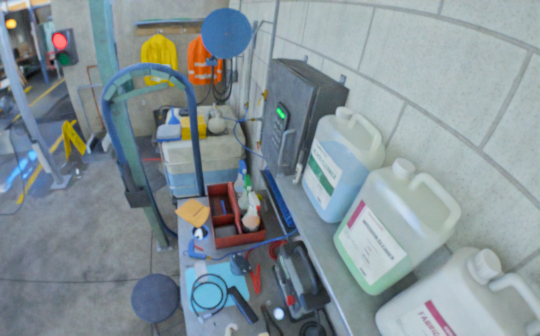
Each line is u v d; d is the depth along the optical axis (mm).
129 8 2112
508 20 189
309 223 542
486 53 245
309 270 713
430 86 375
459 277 201
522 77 195
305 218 554
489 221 271
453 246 342
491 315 150
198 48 2664
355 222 409
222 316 798
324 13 686
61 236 1693
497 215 257
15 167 2245
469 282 191
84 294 1342
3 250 1309
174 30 2481
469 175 313
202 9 2436
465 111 309
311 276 697
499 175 255
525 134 205
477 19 241
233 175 1979
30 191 2004
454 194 345
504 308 152
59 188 2157
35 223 1698
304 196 619
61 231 1736
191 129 1138
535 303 118
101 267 1582
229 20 1356
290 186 645
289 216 987
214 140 1713
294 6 886
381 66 497
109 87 847
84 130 2866
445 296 209
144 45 2389
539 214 183
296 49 934
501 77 230
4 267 1190
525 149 207
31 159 2456
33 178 2180
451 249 346
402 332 272
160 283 1213
